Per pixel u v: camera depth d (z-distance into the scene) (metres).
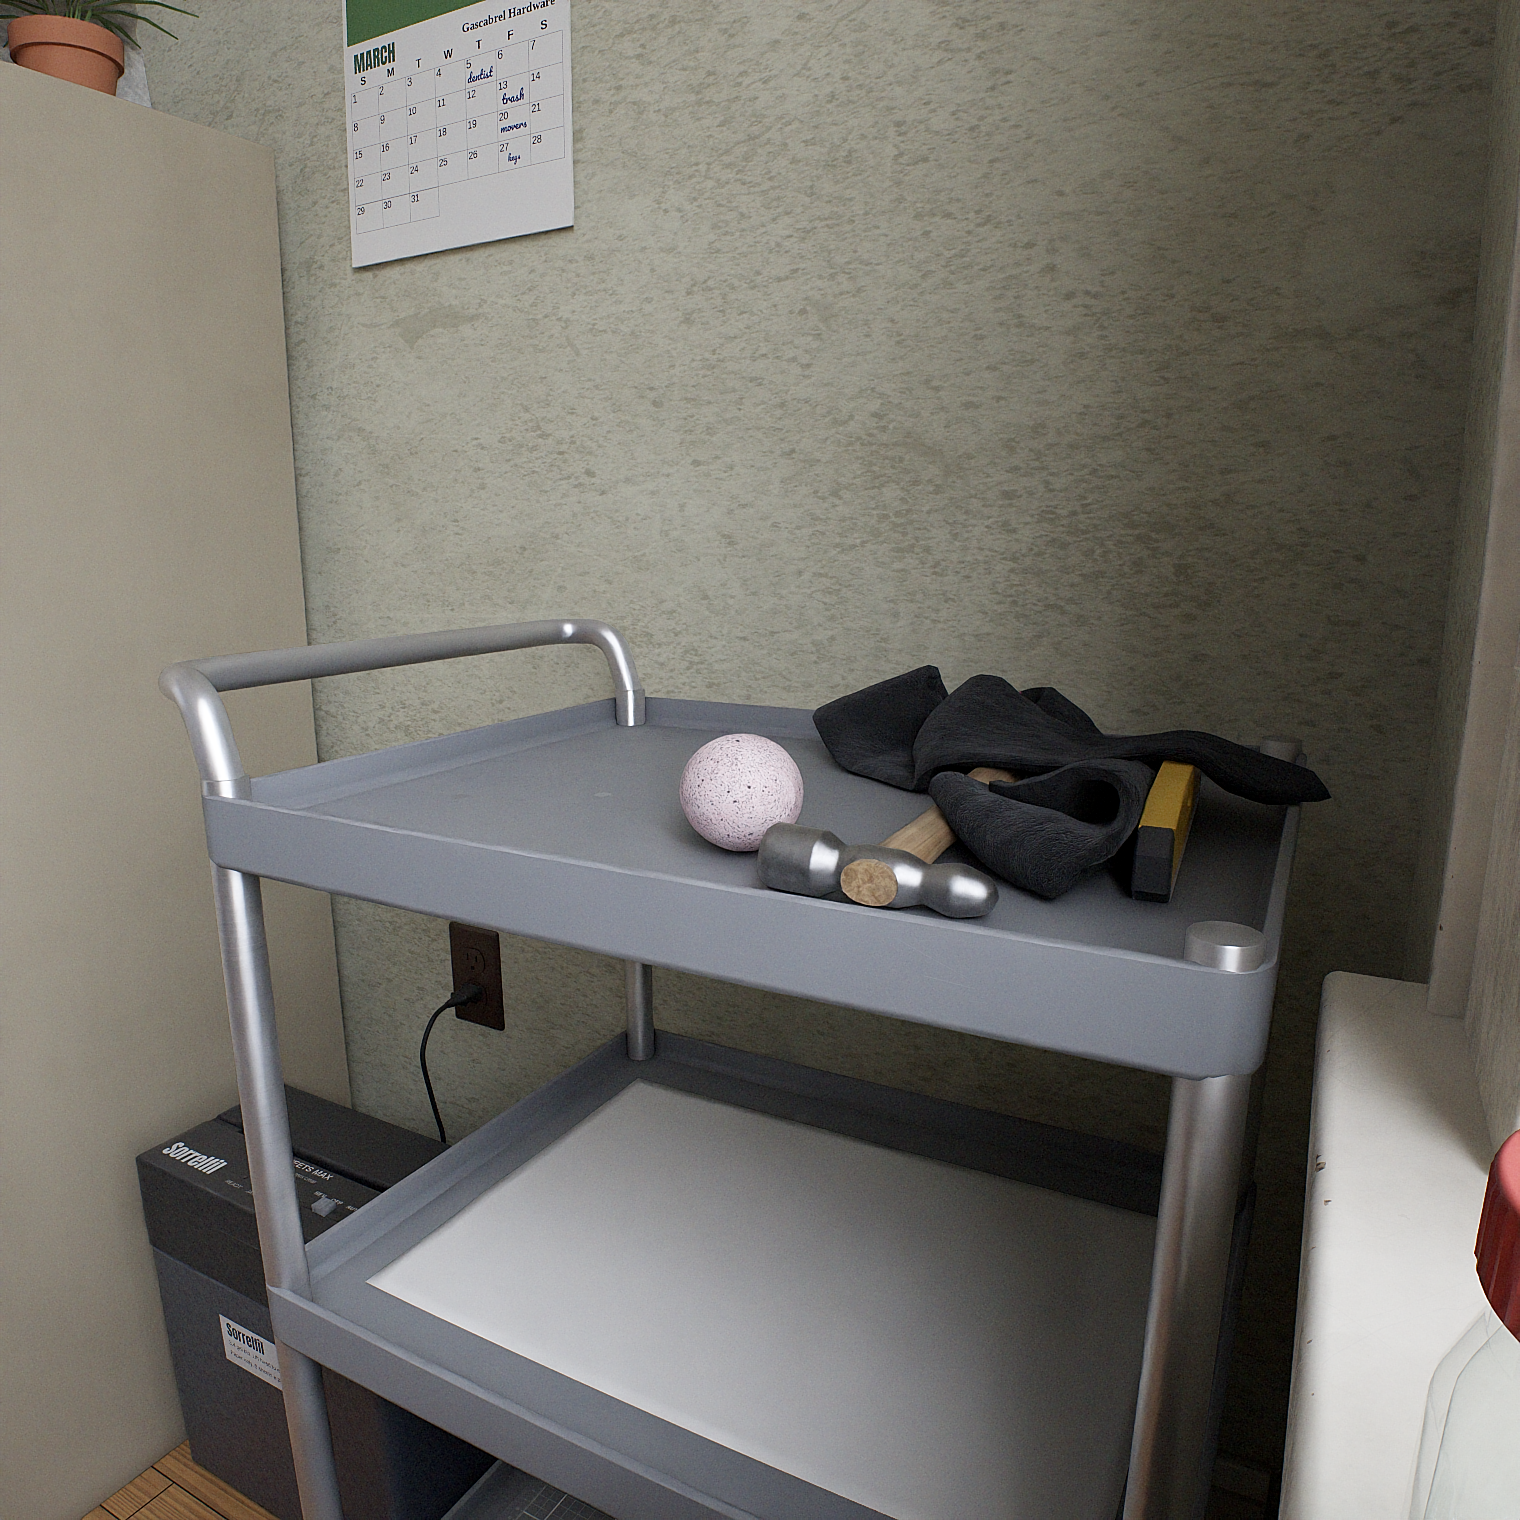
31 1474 0.935
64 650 0.914
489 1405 0.552
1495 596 0.296
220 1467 1.028
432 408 1.048
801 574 0.892
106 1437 1.001
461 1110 1.217
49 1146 0.937
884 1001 0.395
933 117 0.773
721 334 0.887
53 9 0.976
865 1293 0.665
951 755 0.636
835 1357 0.611
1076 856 0.452
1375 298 0.664
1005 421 0.791
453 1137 1.233
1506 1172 0.118
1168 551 0.753
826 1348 0.618
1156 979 0.345
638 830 0.584
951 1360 0.608
